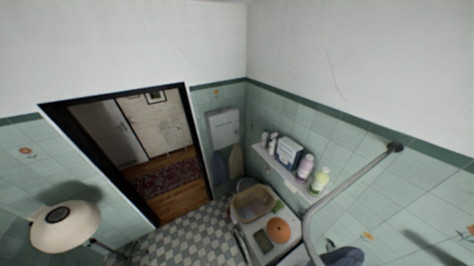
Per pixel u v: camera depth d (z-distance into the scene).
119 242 1.914
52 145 1.043
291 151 1.096
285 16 0.920
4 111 0.856
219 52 1.278
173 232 2.102
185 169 3.089
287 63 1.022
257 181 2.055
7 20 0.710
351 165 0.849
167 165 3.209
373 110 0.682
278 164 1.271
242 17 1.221
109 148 2.784
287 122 1.202
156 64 1.099
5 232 1.066
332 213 1.092
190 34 1.105
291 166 1.153
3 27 0.714
